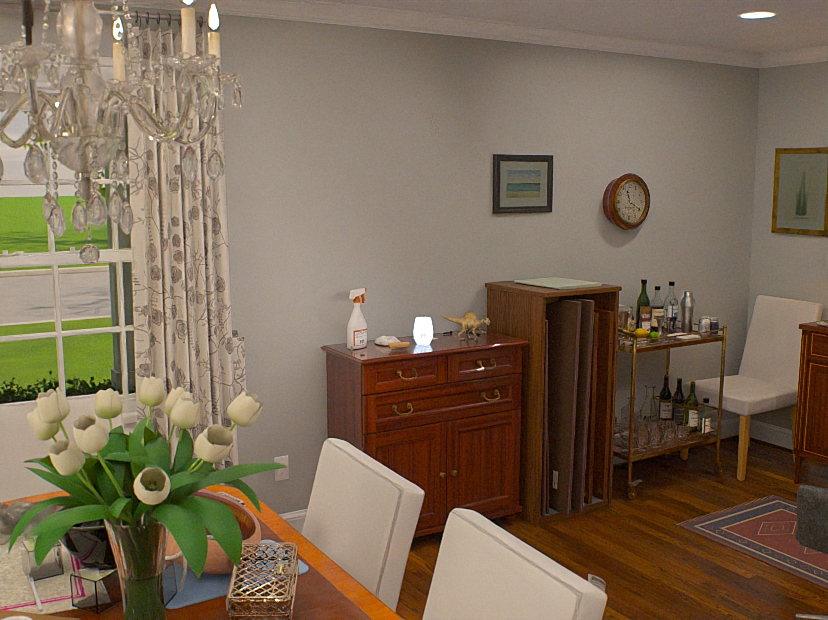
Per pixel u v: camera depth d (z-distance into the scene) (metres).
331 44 3.954
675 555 3.974
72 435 2.862
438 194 4.348
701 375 5.526
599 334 4.468
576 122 4.742
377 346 4.039
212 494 2.232
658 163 5.097
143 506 1.662
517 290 4.302
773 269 5.489
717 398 5.033
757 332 5.413
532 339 4.241
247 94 3.784
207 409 3.709
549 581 1.603
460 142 4.376
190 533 1.563
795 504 4.564
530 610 1.624
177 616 1.892
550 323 4.369
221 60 3.706
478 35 4.340
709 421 4.949
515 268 4.653
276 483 4.093
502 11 4.069
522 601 1.648
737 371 5.705
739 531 4.224
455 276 4.463
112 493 1.701
